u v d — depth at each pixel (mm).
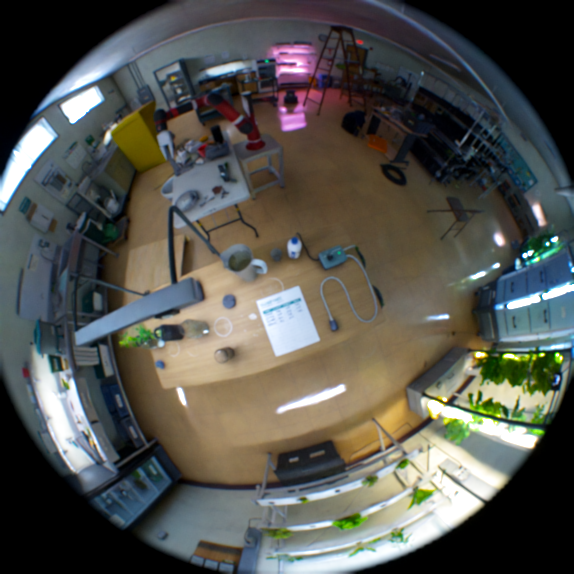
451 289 1568
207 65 1906
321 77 3041
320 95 3153
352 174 2035
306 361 1449
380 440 1060
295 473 860
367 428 1211
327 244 873
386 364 1401
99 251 1723
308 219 1829
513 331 677
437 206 1919
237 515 457
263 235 1787
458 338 1393
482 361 816
